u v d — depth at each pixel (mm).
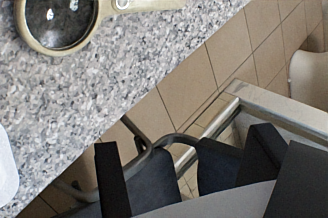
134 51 275
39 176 251
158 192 987
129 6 242
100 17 231
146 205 964
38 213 1292
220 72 1799
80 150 271
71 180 1358
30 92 225
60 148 257
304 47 2429
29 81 222
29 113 229
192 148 1668
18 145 231
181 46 310
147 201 960
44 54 212
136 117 1492
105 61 260
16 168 234
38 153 244
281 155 59
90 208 796
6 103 215
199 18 314
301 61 2262
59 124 250
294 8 2147
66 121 253
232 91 1842
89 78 255
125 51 269
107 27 250
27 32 198
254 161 67
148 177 915
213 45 1686
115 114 284
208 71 1727
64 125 253
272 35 2048
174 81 1581
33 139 238
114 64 266
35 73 223
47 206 1313
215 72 1769
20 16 192
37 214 1290
